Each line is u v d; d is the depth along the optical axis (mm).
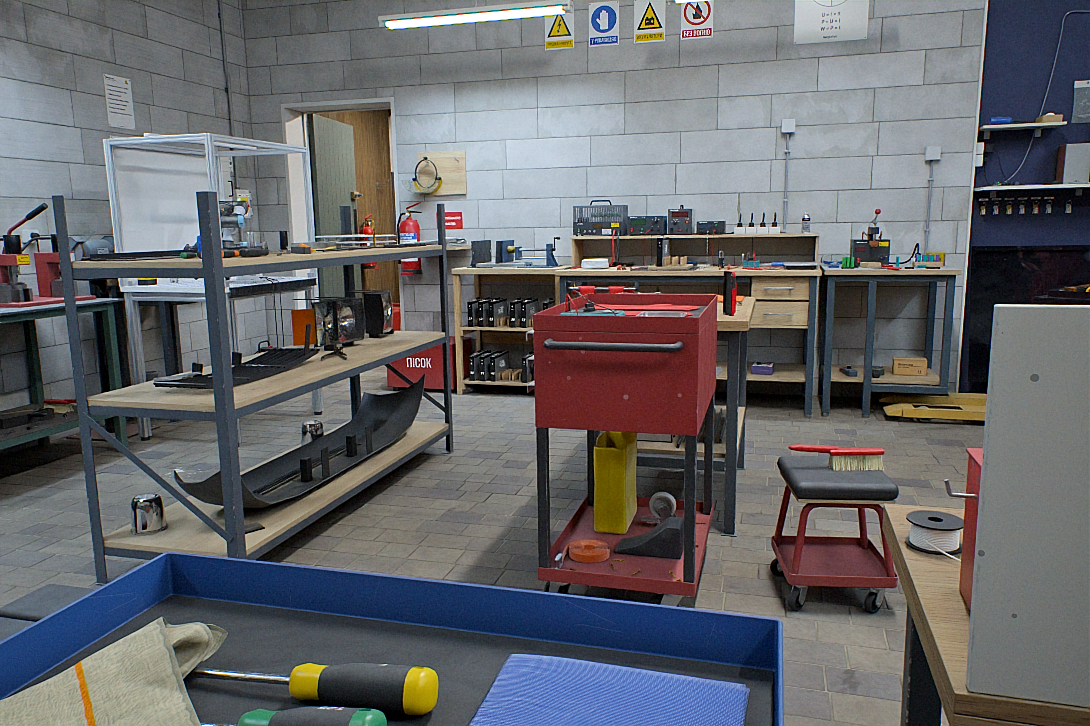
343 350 3539
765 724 534
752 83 5179
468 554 2894
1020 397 594
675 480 3683
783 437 4381
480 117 5694
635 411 2207
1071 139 4849
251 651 636
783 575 2663
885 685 2046
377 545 2989
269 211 6269
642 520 2769
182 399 2572
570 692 561
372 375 6409
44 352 4505
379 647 638
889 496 2329
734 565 2766
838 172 5129
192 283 4555
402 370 5734
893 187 5059
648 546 2511
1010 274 5027
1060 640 614
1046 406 590
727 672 595
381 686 540
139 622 687
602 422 2238
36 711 534
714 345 2691
